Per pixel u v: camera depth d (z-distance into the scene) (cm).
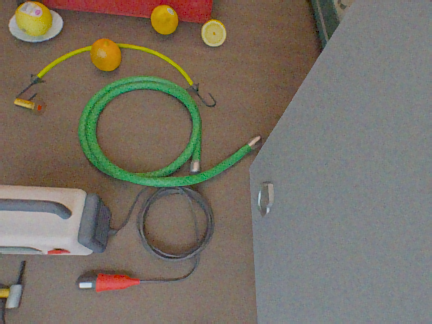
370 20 22.1
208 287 46.5
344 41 25.5
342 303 23.4
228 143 59.1
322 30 71.3
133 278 44.5
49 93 57.9
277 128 41.9
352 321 21.9
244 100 64.7
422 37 17.1
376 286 19.6
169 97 61.9
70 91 58.8
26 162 50.9
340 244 24.2
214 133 59.6
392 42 19.6
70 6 67.6
